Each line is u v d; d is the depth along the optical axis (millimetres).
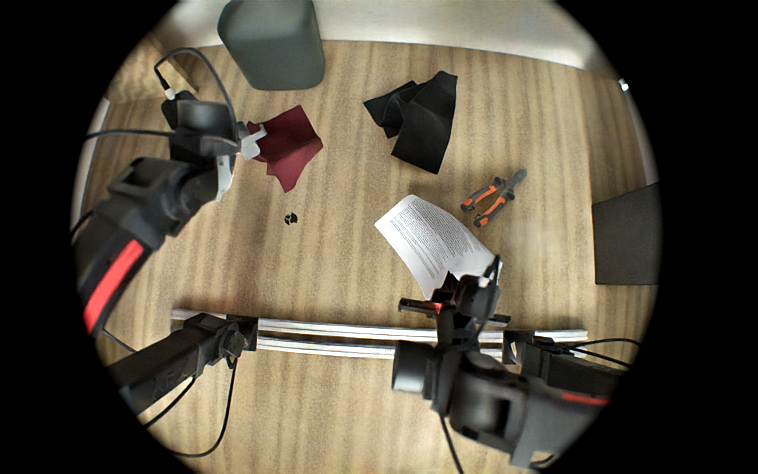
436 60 628
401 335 513
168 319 540
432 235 525
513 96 611
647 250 398
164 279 554
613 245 491
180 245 565
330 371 522
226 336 396
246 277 553
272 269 555
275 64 525
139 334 535
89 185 594
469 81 618
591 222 561
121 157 603
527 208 568
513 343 477
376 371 521
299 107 610
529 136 594
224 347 392
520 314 533
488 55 630
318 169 587
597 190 572
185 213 257
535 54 621
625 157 585
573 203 568
